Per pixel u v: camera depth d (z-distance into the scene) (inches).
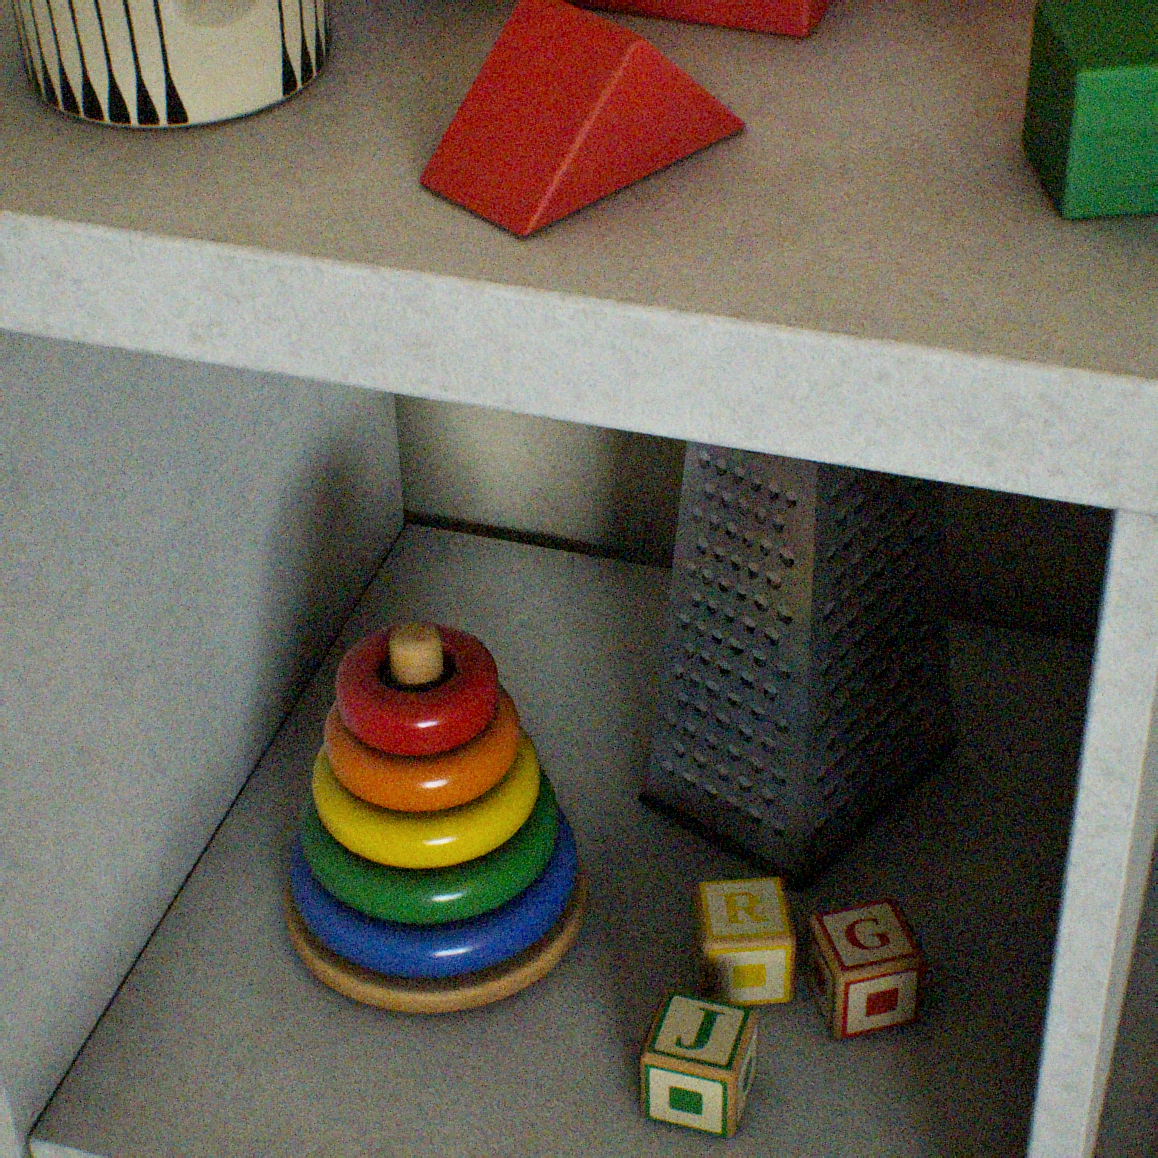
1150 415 21.55
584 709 40.87
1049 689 40.92
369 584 43.76
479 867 34.94
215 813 38.80
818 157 24.69
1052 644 41.82
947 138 24.92
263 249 23.63
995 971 36.06
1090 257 23.04
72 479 32.19
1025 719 40.35
